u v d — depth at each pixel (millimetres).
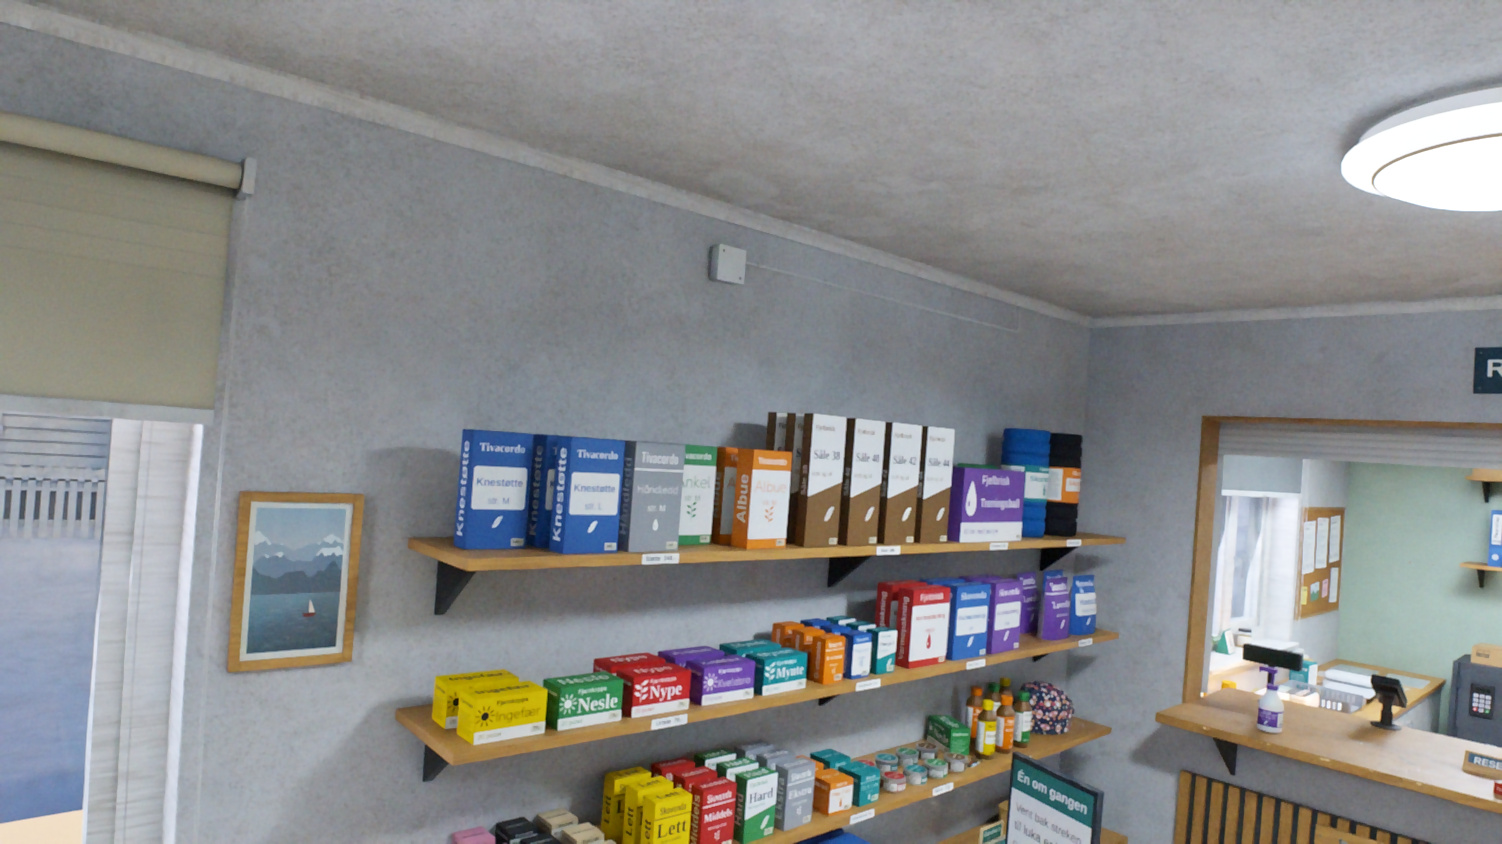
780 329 2251
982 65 1244
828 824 2032
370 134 1573
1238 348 2889
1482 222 1736
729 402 2148
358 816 1595
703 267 2082
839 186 1880
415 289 1638
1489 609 5002
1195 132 1419
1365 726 2760
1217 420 2977
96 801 1434
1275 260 2195
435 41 1294
